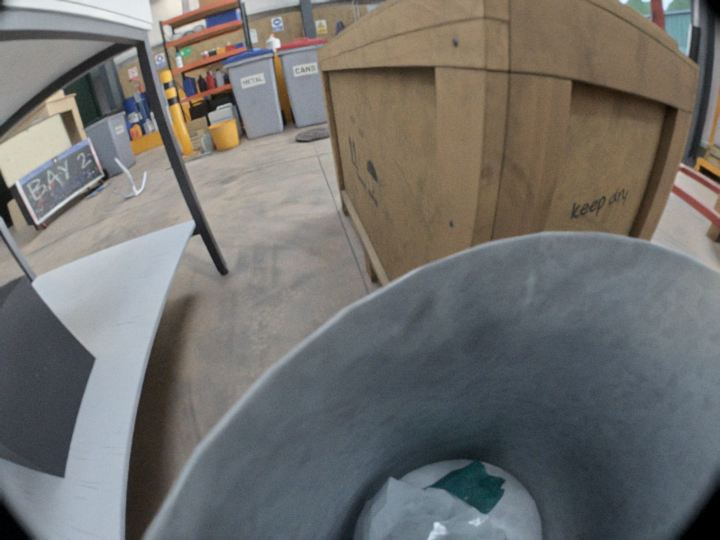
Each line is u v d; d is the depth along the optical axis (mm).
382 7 242
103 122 2639
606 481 176
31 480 163
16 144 1709
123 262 691
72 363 333
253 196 1482
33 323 264
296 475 122
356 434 170
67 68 394
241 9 2301
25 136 1820
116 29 339
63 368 306
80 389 330
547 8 115
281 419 102
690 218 858
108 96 3909
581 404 209
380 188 557
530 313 174
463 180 208
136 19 399
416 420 240
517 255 143
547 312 172
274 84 2460
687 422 98
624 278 136
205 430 507
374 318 124
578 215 265
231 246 1102
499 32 125
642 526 92
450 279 139
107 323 487
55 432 229
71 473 209
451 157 217
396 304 129
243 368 643
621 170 242
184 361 665
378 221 649
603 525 147
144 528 296
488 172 183
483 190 191
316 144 2163
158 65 4250
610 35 126
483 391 242
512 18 119
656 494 100
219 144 2534
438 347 172
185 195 755
